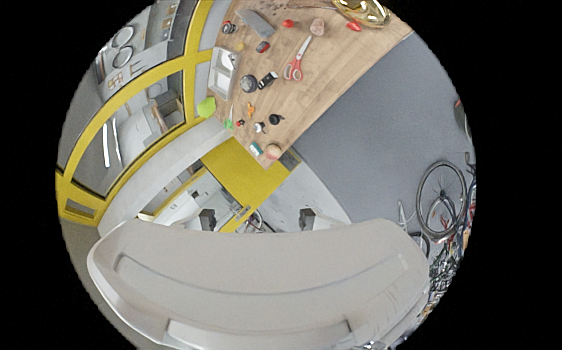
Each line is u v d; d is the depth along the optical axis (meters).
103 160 1.068
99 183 0.781
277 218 3.636
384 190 1.093
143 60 1.194
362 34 0.103
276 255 0.053
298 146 1.647
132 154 2.396
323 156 1.479
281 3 0.114
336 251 0.052
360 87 0.712
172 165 0.945
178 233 0.061
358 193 1.403
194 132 1.093
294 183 2.180
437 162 0.368
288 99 0.473
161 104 2.519
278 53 0.339
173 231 0.062
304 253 0.053
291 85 0.419
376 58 0.145
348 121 1.011
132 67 1.027
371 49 0.131
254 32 0.292
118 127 2.200
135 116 2.600
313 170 1.724
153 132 2.808
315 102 0.410
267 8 0.155
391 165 0.897
